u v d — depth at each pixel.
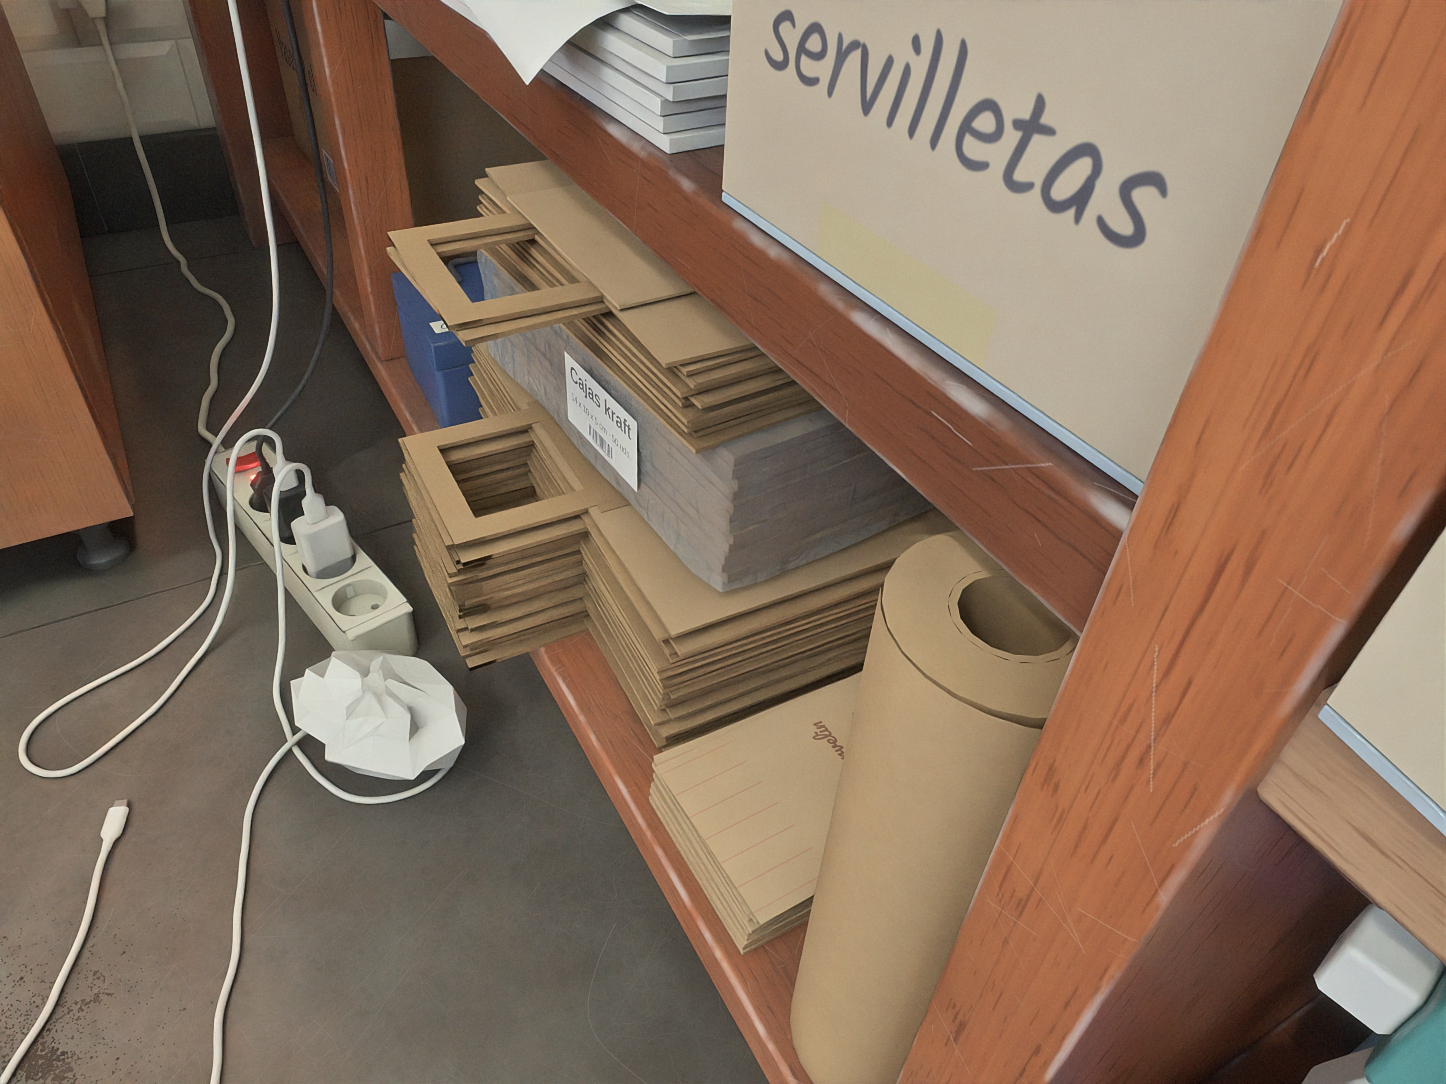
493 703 0.728
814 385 0.243
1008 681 0.254
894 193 0.203
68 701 0.708
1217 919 0.214
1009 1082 0.246
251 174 1.203
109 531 0.813
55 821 0.638
